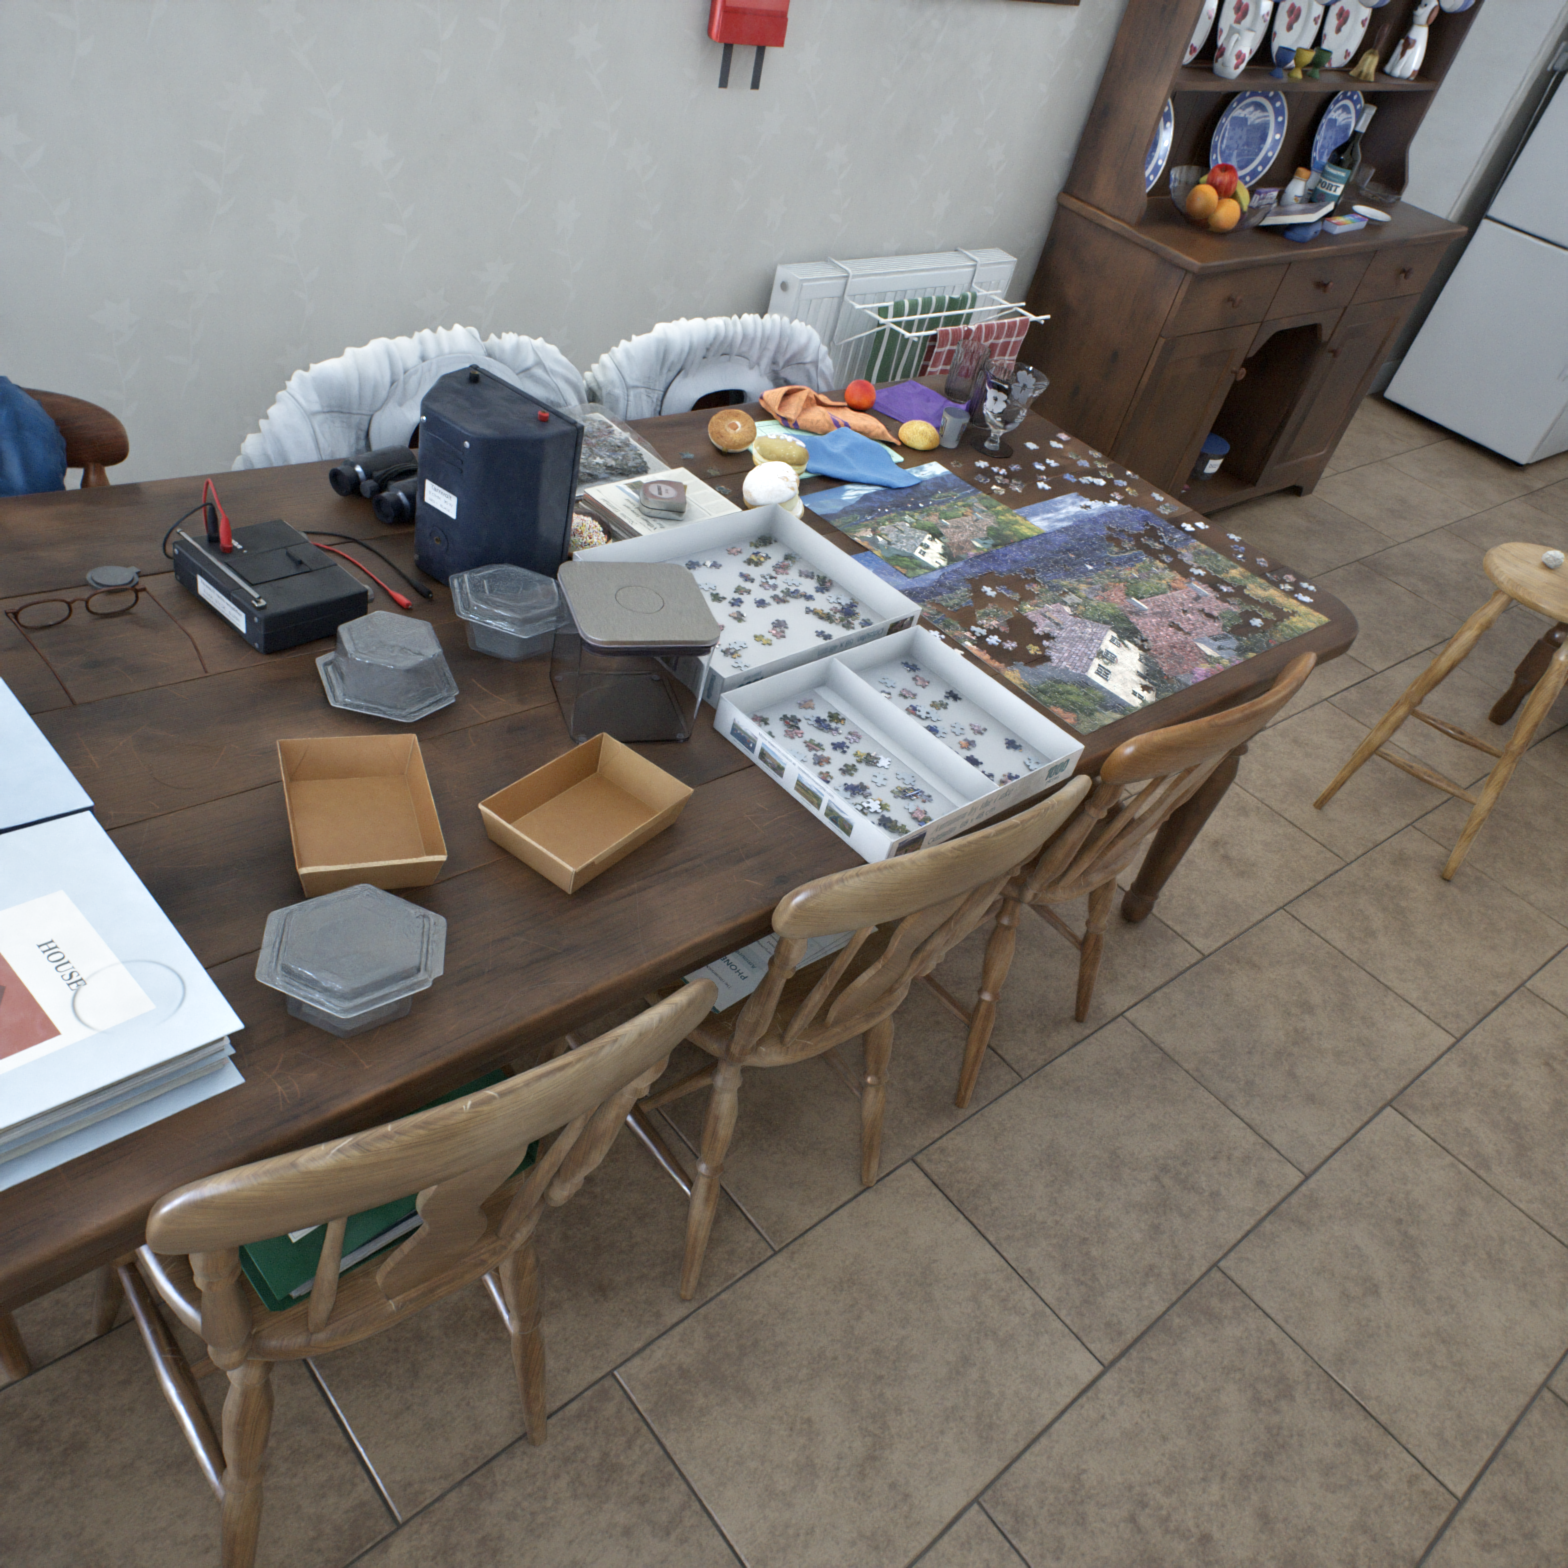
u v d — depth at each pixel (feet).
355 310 8.017
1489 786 9.844
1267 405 13.939
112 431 5.813
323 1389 5.638
